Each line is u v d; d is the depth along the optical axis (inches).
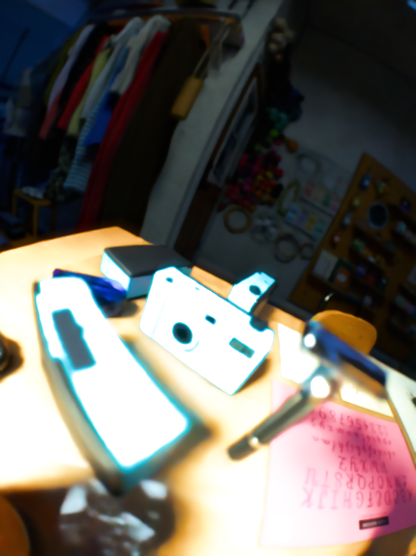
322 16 37.53
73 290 4.07
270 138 73.70
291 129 72.89
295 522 2.66
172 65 24.74
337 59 52.89
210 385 6.49
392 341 86.50
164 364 6.51
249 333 5.77
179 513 2.60
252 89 48.94
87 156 31.90
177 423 2.35
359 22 29.81
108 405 2.21
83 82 25.30
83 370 2.52
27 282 6.35
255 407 6.26
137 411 2.31
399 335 84.41
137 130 29.41
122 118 26.40
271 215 86.55
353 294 85.98
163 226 51.36
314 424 6.15
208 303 6.32
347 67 53.19
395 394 9.51
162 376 6.04
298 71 61.36
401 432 6.48
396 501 2.74
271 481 3.82
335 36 46.47
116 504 2.33
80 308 3.67
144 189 41.84
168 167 46.32
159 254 10.47
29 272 6.83
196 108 40.04
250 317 6.63
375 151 65.12
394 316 81.77
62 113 27.29
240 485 3.61
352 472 4.25
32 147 32.21
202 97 38.76
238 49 32.04
